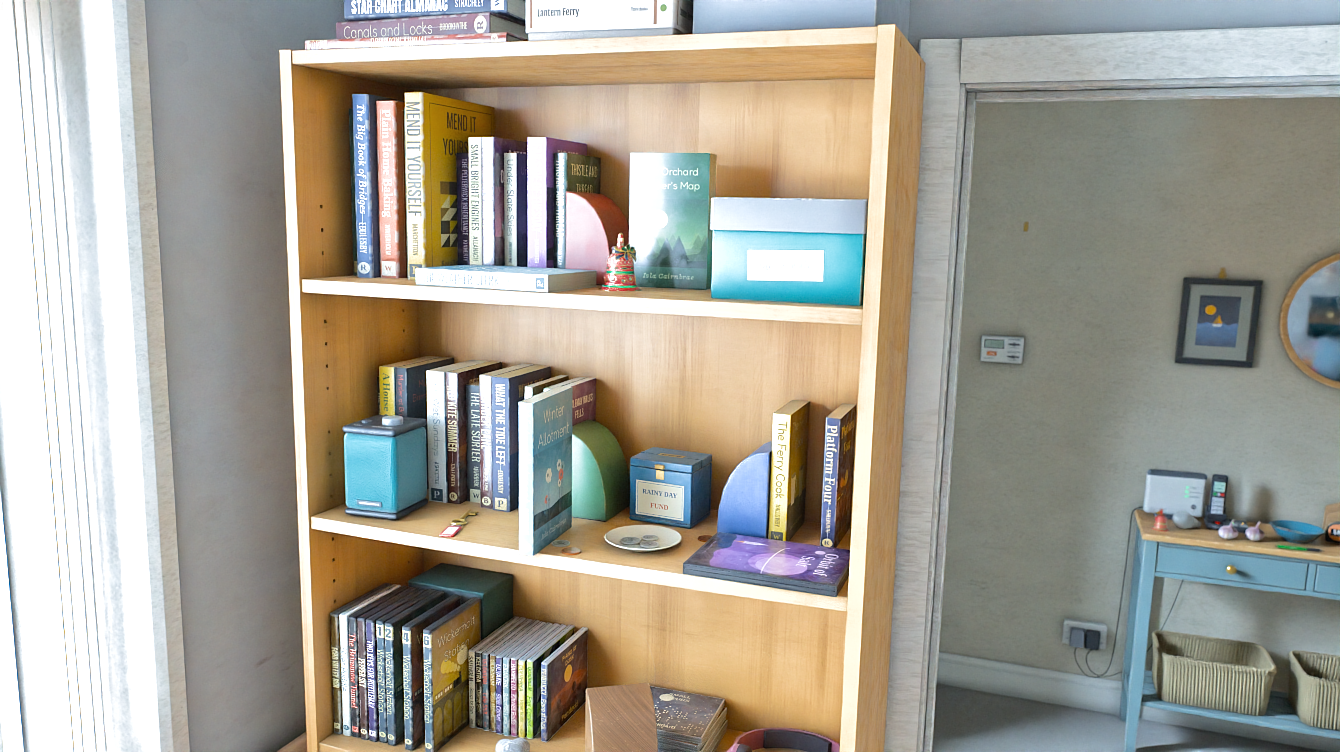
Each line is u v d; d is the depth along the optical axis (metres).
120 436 1.296
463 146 1.450
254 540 1.502
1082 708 3.815
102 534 1.333
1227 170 3.408
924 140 1.331
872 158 1.080
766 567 1.217
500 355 1.590
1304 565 3.212
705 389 1.479
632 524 1.420
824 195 1.378
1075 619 3.794
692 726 1.446
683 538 1.364
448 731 1.486
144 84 1.242
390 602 1.520
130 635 1.342
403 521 1.410
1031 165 3.618
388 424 1.408
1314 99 3.293
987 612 3.905
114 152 1.230
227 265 1.411
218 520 1.432
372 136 1.397
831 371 1.410
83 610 1.366
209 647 1.434
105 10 1.203
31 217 1.250
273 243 1.491
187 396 1.362
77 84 1.235
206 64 1.349
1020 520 3.811
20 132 1.279
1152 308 3.549
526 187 1.438
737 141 1.409
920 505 1.408
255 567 1.508
